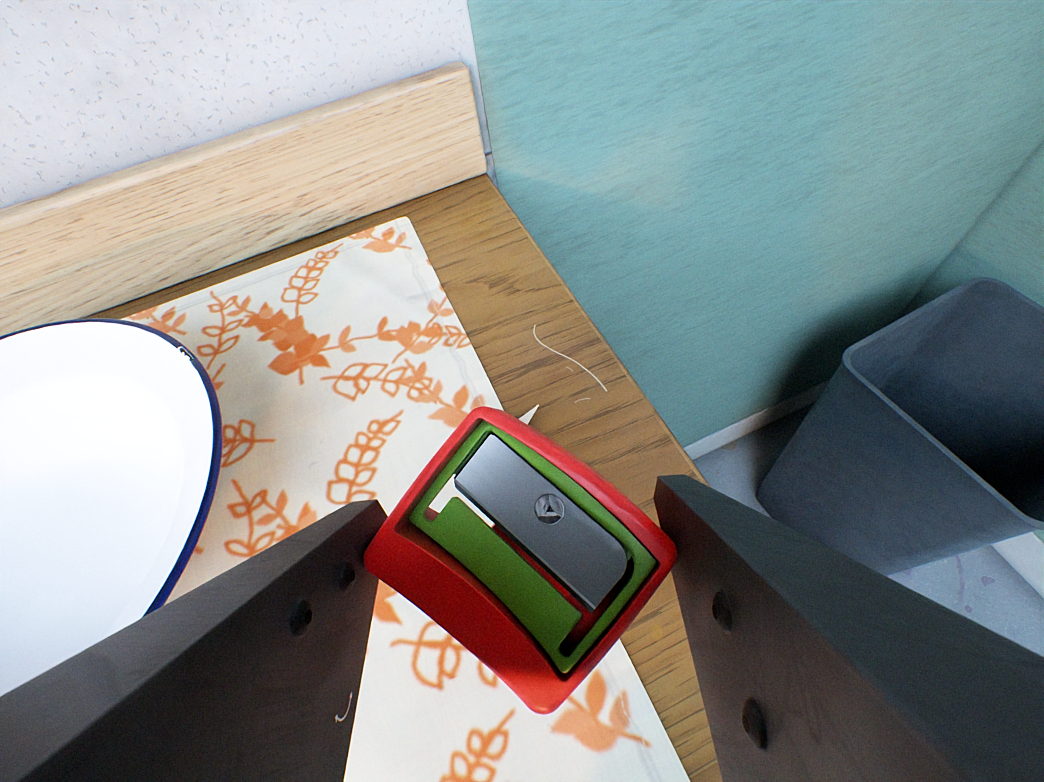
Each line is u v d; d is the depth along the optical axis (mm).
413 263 315
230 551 225
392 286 305
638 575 100
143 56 247
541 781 170
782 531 74
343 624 95
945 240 820
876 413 679
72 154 265
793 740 55
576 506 105
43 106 246
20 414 230
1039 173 714
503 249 314
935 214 733
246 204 305
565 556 105
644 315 618
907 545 750
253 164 290
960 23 457
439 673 191
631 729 175
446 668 191
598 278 526
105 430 239
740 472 1160
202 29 249
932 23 443
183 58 254
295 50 271
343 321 294
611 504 100
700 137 434
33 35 227
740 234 570
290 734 74
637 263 533
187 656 56
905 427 646
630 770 169
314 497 235
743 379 929
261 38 261
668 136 419
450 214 338
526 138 366
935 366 870
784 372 993
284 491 239
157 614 66
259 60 267
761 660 62
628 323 617
